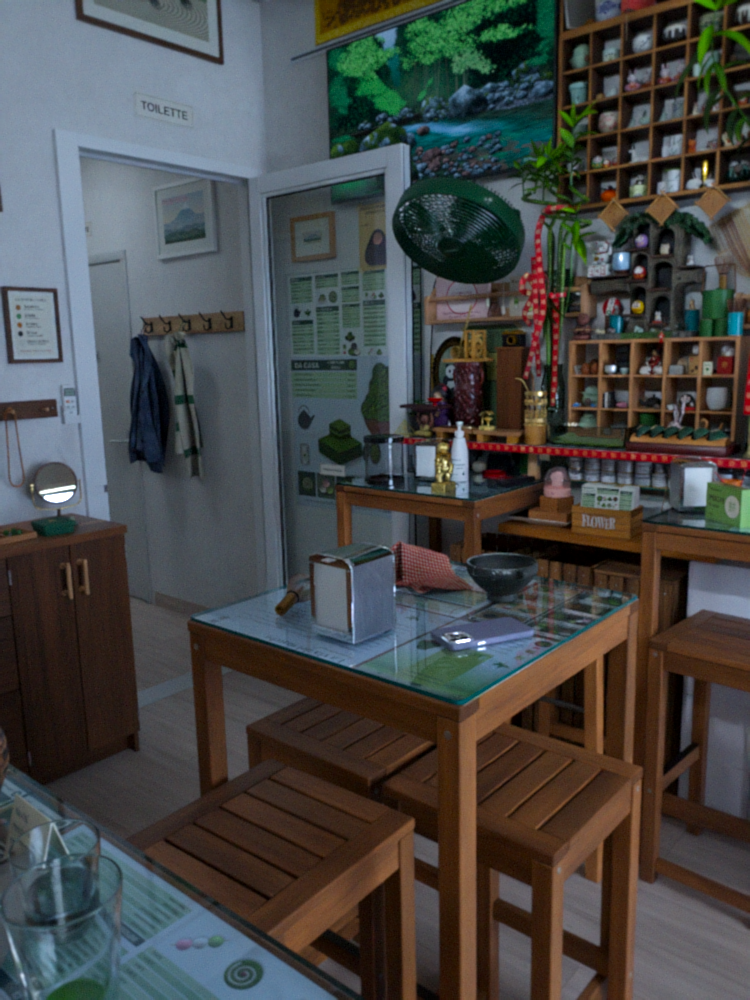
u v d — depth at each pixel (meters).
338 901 1.265
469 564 1.542
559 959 1.349
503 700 1.215
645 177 2.713
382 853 1.340
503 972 2.017
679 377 2.745
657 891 2.302
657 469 2.736
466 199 2.551
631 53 2.654
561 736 2.738
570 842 1.332
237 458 4.324
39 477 3.032
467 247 2.716
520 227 2.651
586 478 2.892
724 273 2.533
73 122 3.105
